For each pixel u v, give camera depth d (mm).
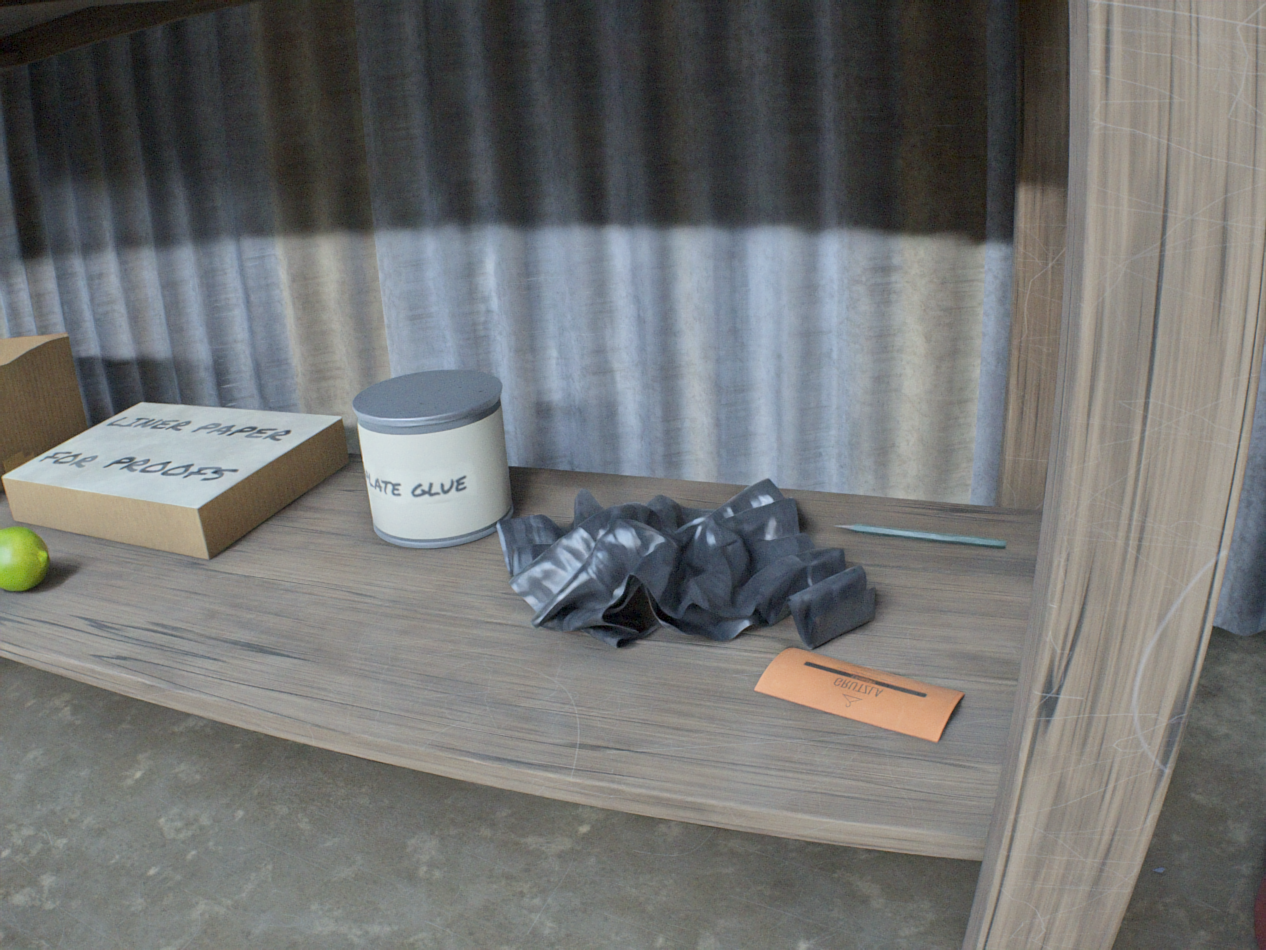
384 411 803
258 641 710
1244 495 969
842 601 684
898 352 1035
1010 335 825
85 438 994
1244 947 629
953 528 819
